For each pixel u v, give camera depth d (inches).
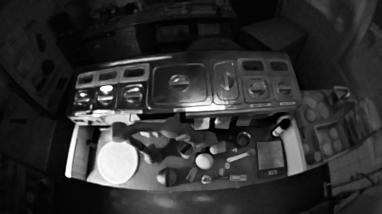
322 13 50.20
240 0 167.81
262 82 30.77
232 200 58.28
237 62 32.57
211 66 32.31
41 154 72.40
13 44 41.14
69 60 101.18
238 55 33.26
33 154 71.95
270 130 39.46
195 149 30.44
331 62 53.94
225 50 34.37
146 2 80.37
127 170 36.14
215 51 34.31
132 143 25.98
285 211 50.55
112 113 30.76
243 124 34.01
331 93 43.00
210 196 60.39
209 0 79.66
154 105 30.38
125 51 91.46
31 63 59.93
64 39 81.87
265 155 34.65
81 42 88.11
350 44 38.22
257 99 29.44
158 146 39.71
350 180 33.86
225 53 33.79
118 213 56.56
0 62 33.72
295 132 30.80
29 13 47.43
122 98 31.67
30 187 42.04
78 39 85.43
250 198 57.62
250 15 141.97
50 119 87.92
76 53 95.59
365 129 26.15
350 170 37.04
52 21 69.40
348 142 31.14
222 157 36.98
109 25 78.86
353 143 29.96
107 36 79.07
